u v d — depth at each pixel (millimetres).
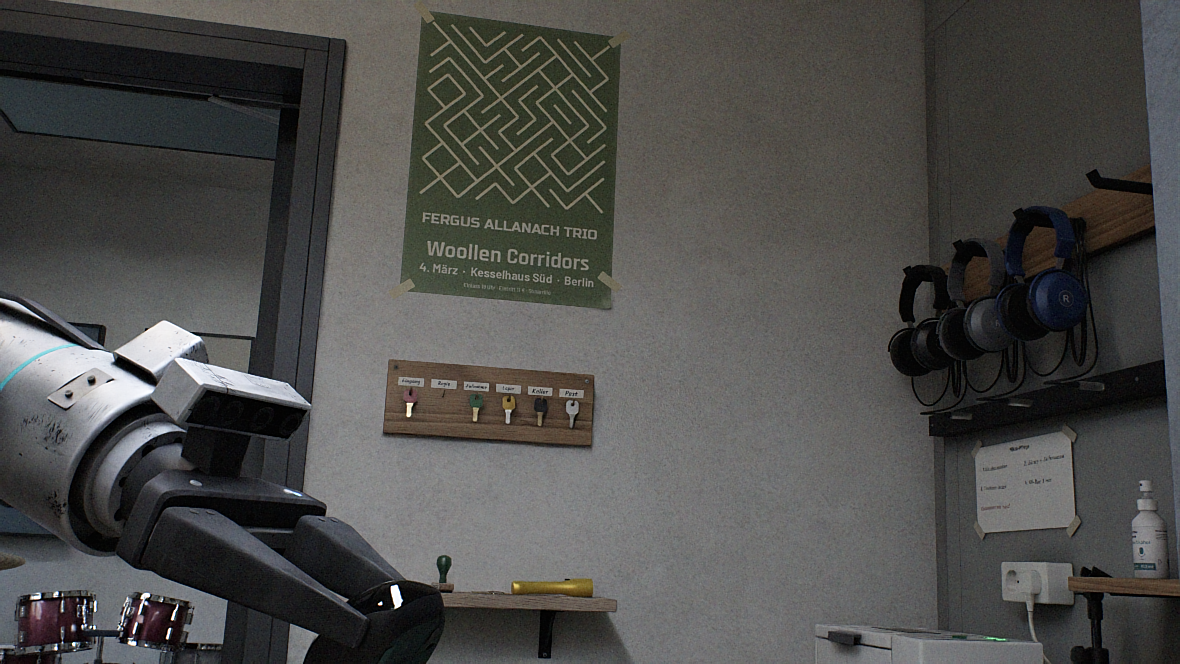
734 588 2184
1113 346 1775
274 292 2334
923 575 2273
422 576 2063
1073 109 1932
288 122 2413
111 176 6731
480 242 2213
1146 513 1532
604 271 2256
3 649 5183
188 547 504
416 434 2096
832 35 2481
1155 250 1699
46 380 592
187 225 6769
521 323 2198
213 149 4798
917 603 2258
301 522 600
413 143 2224
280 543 595
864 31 2500
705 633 2154
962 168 2285
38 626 4837
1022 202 2061
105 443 577
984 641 1711
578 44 2344
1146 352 1699
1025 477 1974
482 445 2134
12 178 6607
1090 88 1890
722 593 2177
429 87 2254
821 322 2336
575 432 2160
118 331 6563
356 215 2171
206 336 6578
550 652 2081
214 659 5251
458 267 2193
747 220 2347
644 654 2121
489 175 2244
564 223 2258
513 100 2287
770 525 2225
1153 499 1533
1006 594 1916
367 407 2103
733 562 2194
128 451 577
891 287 2388
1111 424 1764
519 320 2199
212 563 504
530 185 2259
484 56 2293
